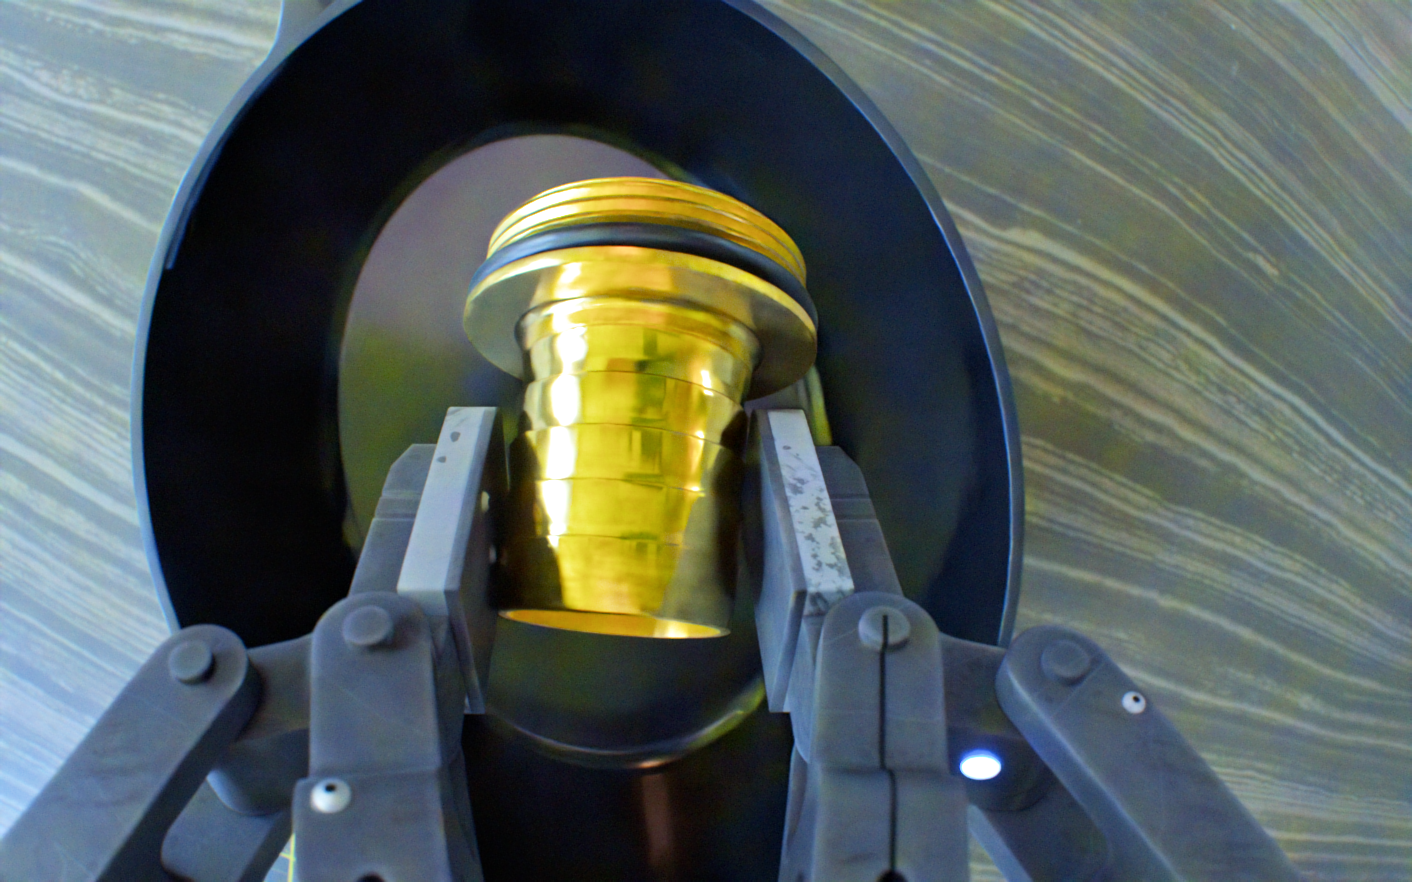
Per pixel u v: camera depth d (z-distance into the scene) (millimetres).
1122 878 66
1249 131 350
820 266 293
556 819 308
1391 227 374
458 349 311
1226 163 350
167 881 60
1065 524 368
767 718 341
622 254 100
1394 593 423
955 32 322
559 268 102
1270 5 340
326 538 302
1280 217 360
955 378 247
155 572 202
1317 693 423
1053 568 372
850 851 58
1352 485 398
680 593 100
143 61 274
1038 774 82
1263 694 413
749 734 342
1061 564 372
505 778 316
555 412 106
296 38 186
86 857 52
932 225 221
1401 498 409
